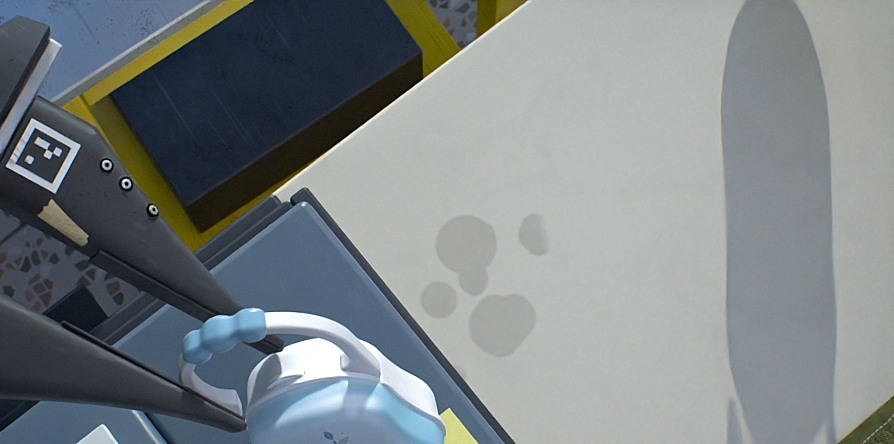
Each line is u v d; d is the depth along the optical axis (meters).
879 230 0.839
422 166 0.848
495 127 0.853
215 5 1.018
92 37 1.000
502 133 0.853
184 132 1.535
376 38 1.559
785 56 0.863
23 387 0.522
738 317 0.828
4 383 0.519
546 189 0.845
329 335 0.540
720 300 0.830
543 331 0.826
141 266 0.544
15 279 1.757
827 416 0.815
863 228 0.840
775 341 0.825
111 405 0.542
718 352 0.823
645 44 0.865
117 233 0.540
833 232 0.839
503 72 0.861
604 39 0.866
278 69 1.551
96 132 0.543
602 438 0.813
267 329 0.531
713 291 0.831
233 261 0.712
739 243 0.838
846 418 0.815
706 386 0.819
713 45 0.865
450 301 0.830
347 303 0.707
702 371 0.821
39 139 0.533
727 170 0.848
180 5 1.006
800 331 0.826
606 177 0.847
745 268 0.834
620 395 0.818
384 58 1.554
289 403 0.561
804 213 0.842
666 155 0.850
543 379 0.820
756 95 0.858
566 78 0.860
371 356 0.563
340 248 0.714
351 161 0.849
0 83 0.528
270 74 1.550
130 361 0.540
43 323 0.527
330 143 1.620
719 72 0.861
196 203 1.528
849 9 0.870
